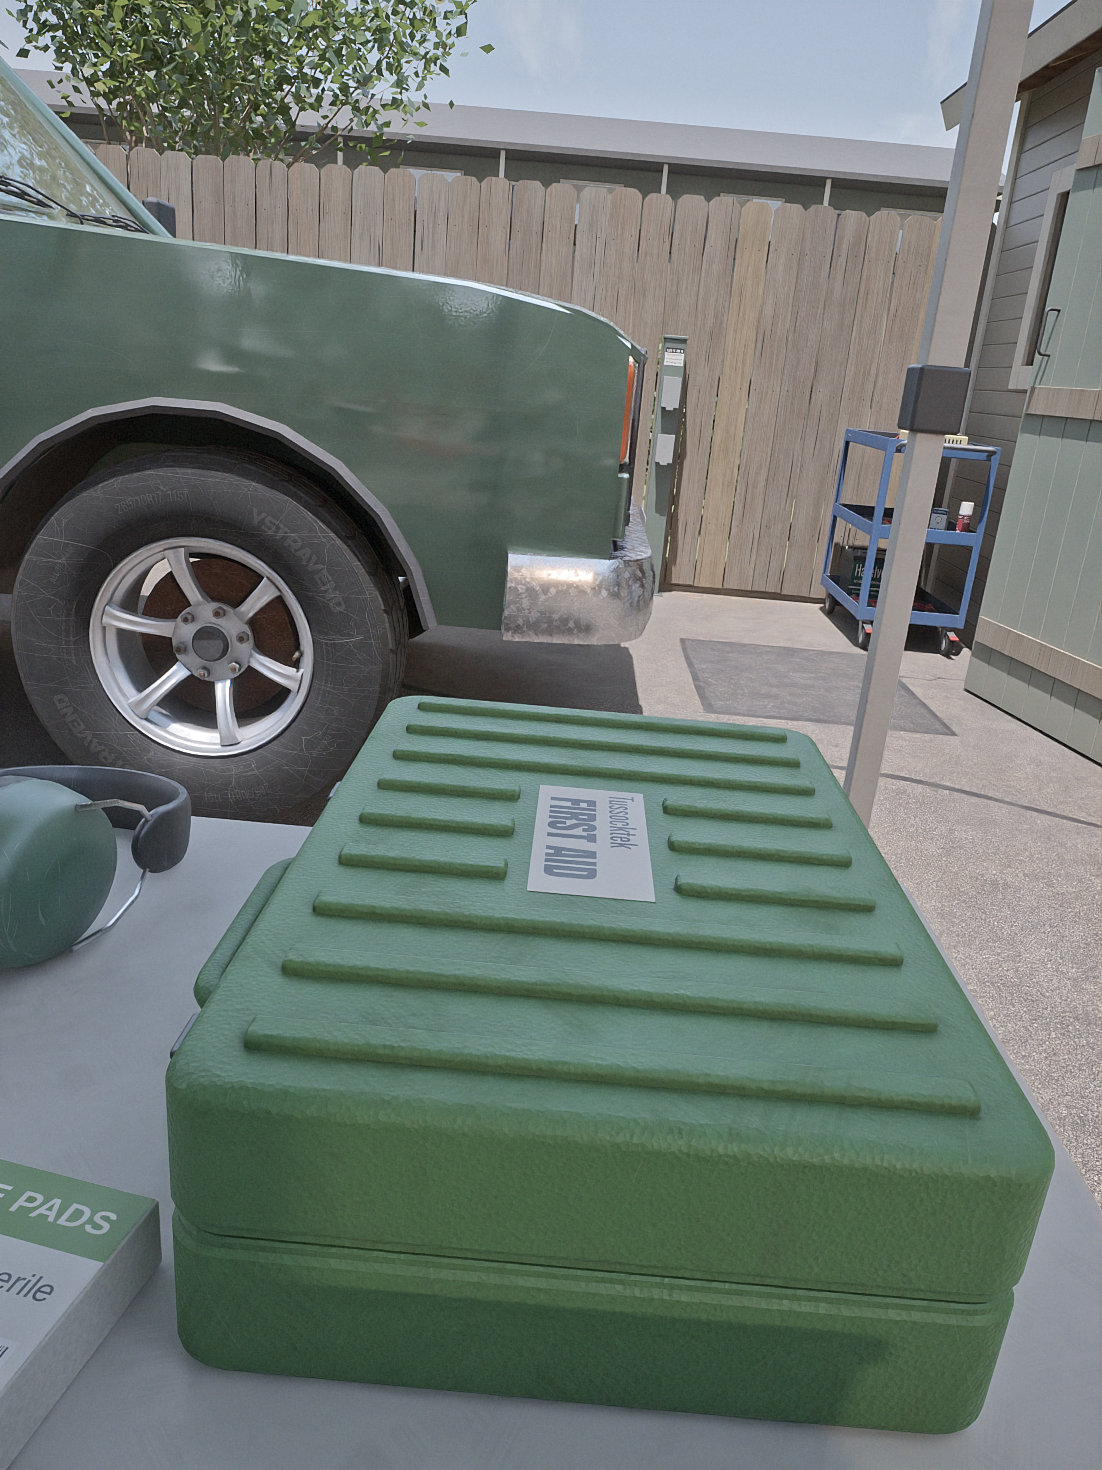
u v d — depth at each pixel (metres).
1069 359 3.408
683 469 5.136
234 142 5.910
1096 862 2.547
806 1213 0.263
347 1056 0.274
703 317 4.910
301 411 1.995
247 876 0.565
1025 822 2.755
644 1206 0.264
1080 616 3.336
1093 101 3.313
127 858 0.573
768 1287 0.274
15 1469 0.262
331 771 2.243
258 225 4.844
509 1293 0.275
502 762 0.481
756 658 4.171
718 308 4.895
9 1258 0.291
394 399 1.982
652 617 4.721
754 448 5.091
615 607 2.101
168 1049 0.422
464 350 1.952
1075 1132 1.582
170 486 2.055
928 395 0.895
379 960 0.313
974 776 3.063
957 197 0.851
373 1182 0.264
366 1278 0.275
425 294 1.926
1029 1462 0.286
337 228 4.837
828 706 3.619
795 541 5.228
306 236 4.853
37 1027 0.429
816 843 0.430
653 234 4.802
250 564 2.163
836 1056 0.293
